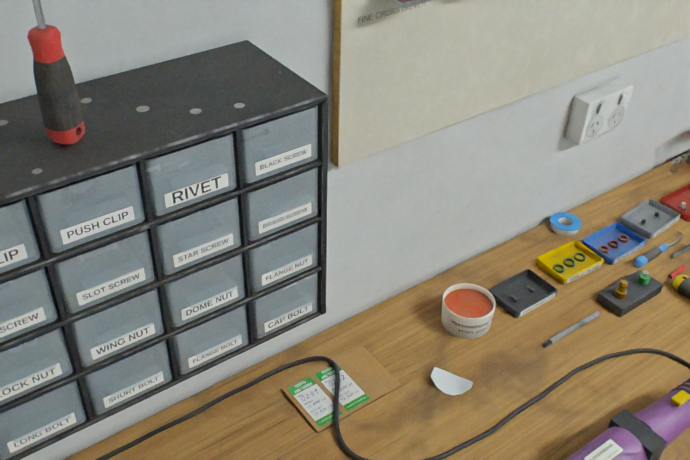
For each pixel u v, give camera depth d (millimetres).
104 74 790
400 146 1123
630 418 1002
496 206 1360
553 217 1463
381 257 1235
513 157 1312
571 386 1152
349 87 979
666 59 1448
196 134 698
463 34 1055
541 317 1268
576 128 1343
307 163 803
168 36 811
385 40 974
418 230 1257
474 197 1304
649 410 1020
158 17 793
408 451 1053
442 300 1295
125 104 739
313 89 772
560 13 1158
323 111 772
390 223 1203
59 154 666
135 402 827
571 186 1481
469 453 1052
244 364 1167
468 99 1133
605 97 1321
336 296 1217
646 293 1291
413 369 1171
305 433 1073
